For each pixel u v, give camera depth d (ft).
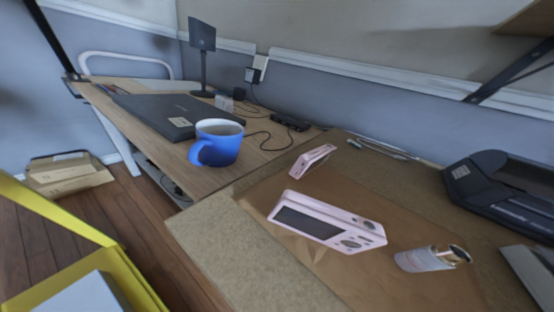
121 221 2.478
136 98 1.432
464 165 1.092
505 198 0.763
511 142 1.155
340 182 0.864
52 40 1.444
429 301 0.440
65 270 1.591
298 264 0.460
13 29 1.746
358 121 1.707
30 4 1.264
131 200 2.820
